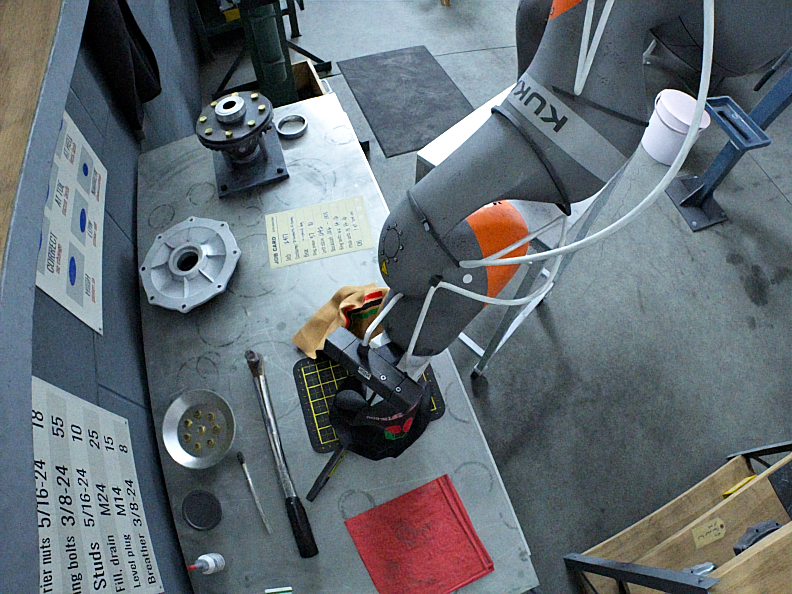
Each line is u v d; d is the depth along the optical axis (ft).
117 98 3.081
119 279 2.638
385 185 6.748
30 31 1.187
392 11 9.180
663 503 4.724
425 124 7.328
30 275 0.795
